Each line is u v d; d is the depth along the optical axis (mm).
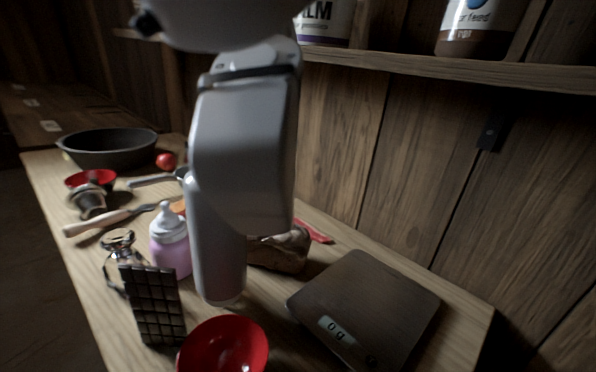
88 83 2289
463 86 457
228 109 145
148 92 1443
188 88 1125
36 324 1235
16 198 2089
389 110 559
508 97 417
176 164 980
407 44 499
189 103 1156
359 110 610
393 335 431
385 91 556
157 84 1324
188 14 112
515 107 421
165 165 890
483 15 309
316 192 781
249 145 131
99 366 1101
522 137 425
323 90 662
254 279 534
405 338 428
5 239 1693
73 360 1114
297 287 525
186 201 337
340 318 451
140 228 641
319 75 657
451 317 493
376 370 381
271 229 168
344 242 663
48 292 1383
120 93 1769
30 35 2262
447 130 494
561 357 477
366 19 540
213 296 400
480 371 589
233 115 142
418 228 590
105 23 1573
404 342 422
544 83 250
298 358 404
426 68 312
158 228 469
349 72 599
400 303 489
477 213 501
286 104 140
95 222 603
